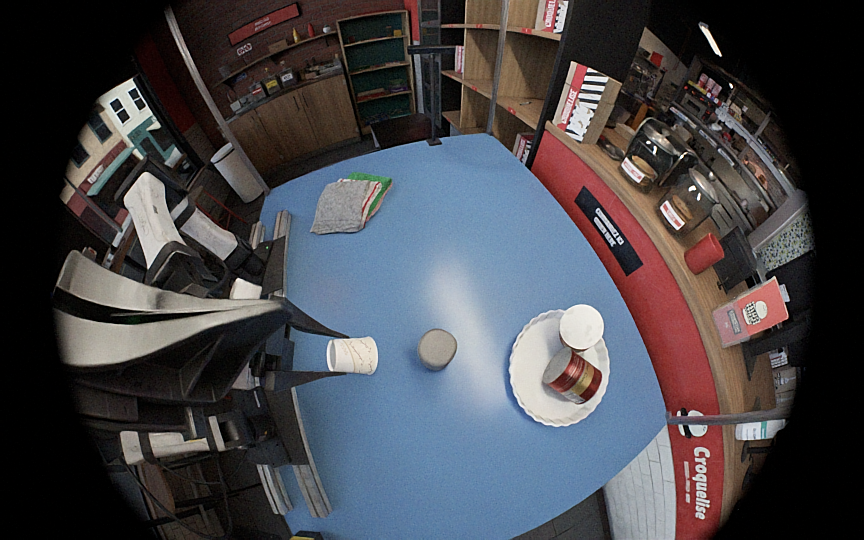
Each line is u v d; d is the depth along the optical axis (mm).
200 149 1326
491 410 399
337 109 1676
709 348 235
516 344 429
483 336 476
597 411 370
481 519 274
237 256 396
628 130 597
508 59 652
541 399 396
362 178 686
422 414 401
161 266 126
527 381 417
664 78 1646
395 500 304
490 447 361
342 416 395
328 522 257
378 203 657
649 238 406
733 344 199
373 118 2158
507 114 954
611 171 467
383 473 336
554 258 566
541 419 352
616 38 271
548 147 676
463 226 621
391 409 406
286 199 724
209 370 71
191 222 245
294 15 789
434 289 532
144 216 110
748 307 140
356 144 2148
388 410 405
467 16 617
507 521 265
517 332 477
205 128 1299
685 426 265
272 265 525
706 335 248
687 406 278
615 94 356
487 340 471
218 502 496
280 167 2025
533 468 327
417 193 691
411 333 483
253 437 246
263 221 677
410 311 508
